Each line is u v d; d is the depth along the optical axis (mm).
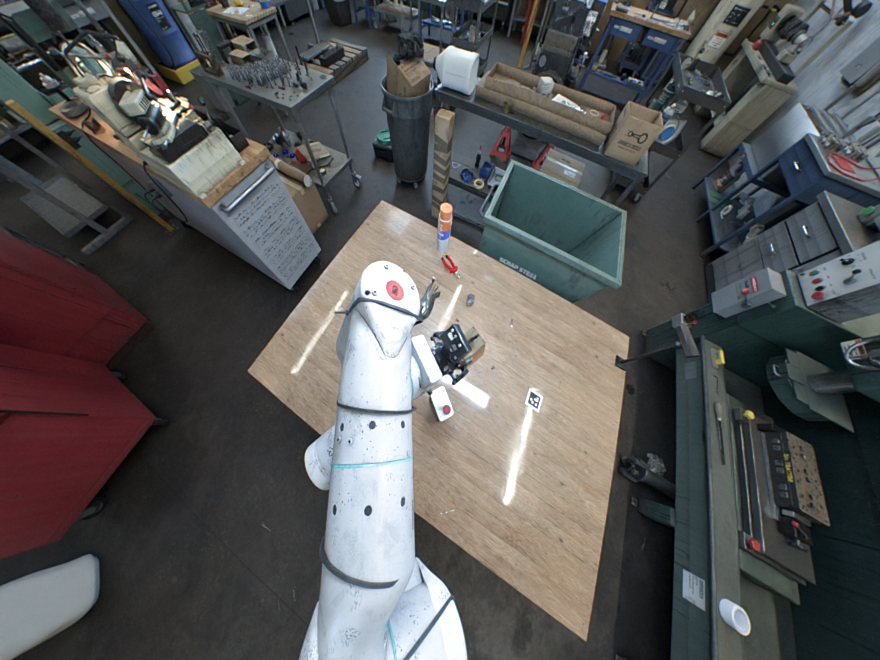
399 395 234
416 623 201
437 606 220
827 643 890
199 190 991
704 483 1144
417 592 232
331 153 2186
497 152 2696
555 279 1175
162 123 828
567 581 730
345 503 181
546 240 1542
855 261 903
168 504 1321
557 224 1410
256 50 1722
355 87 3308
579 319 1114
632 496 1447
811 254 1445
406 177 2333
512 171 1307
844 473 1014
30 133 2525
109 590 1155
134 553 1222
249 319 1810
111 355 1554
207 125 955
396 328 248
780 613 1005
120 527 1262
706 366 1325
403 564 180
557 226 1420
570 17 1737
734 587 935
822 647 897
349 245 1224
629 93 3721
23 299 1132
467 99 1477
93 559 1179
